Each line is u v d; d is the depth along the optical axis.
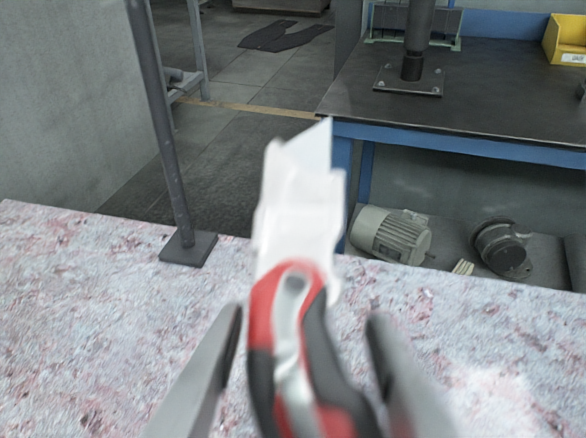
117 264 0.557
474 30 1.182
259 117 2.615
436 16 1.090
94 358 0.449
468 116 0.801
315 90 2.938
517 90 0.895
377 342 0.121
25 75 1.448
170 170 0.488
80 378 0.431
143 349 0.457
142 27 0.394
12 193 1.480
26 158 1.509
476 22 1.169
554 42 1.014
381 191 1.621
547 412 0.401
